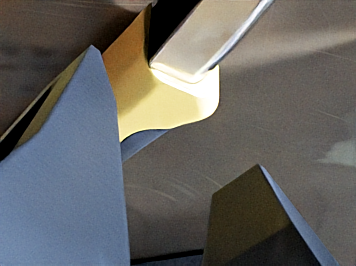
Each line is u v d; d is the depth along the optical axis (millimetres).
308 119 223
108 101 92
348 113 219
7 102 224
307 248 104
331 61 200
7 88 218
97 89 93
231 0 150
